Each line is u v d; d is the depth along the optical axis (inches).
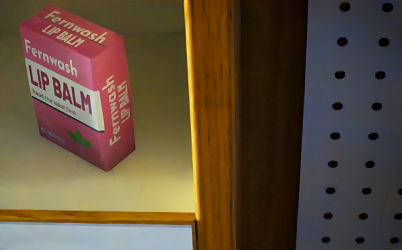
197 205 17.97
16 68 22.37
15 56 22.73
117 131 19.07
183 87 21.37
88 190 19.15
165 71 21.85
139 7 22.49
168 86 21.44
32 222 18.67
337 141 24.31
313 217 26.32
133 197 18.92
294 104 24.61
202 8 14.87
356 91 23.13
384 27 21.74
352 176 25.11
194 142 16.87
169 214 18.39
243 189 26.91
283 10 22.63
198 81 15.89
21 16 22.97
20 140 20.44
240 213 23.84
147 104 21.02
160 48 22.53
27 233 18.91
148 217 18.37
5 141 20.45
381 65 22.50
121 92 18.60
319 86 23.13
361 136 24.12
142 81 21.64
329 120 23.85
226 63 15.57
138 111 20.87
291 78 24.03
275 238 28.21
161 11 22.51
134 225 18.46
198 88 15.99
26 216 18.63
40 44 18.35
